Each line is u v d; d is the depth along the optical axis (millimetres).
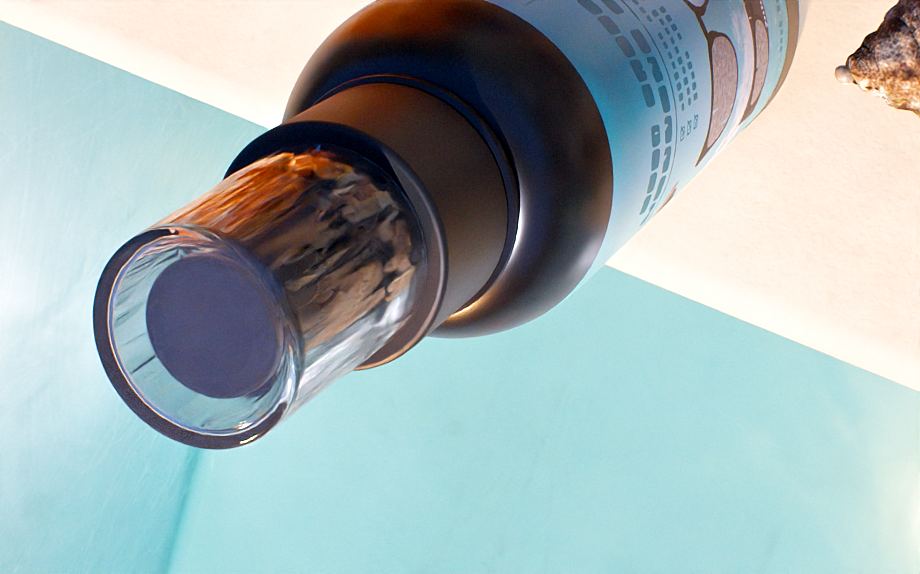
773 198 304
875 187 298
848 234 302
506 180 207
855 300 304
